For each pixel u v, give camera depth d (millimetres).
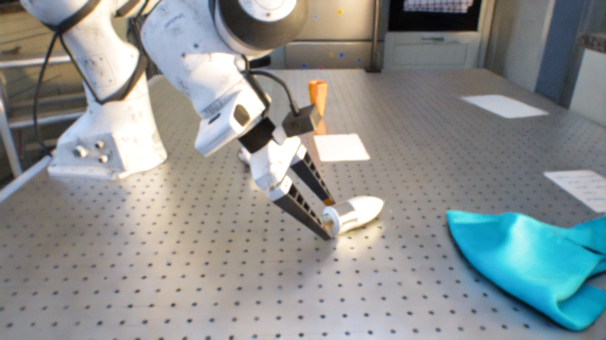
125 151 770
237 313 466
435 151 893
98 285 507
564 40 3699
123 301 482
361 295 492
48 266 539
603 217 643
